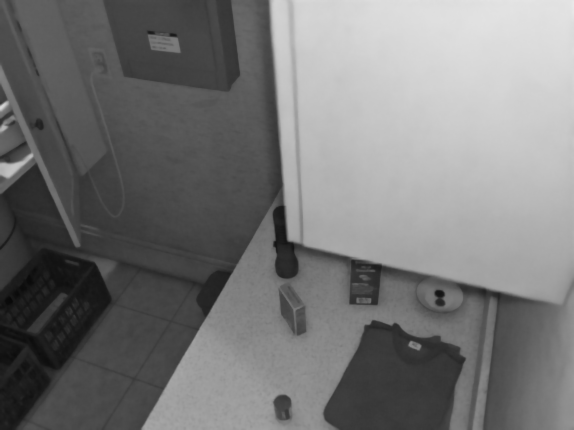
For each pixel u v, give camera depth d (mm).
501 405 810
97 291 2343
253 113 1745
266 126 1762
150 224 2363
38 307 2416
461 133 466
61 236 2676
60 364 2192
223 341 1195
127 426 2008
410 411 1018
